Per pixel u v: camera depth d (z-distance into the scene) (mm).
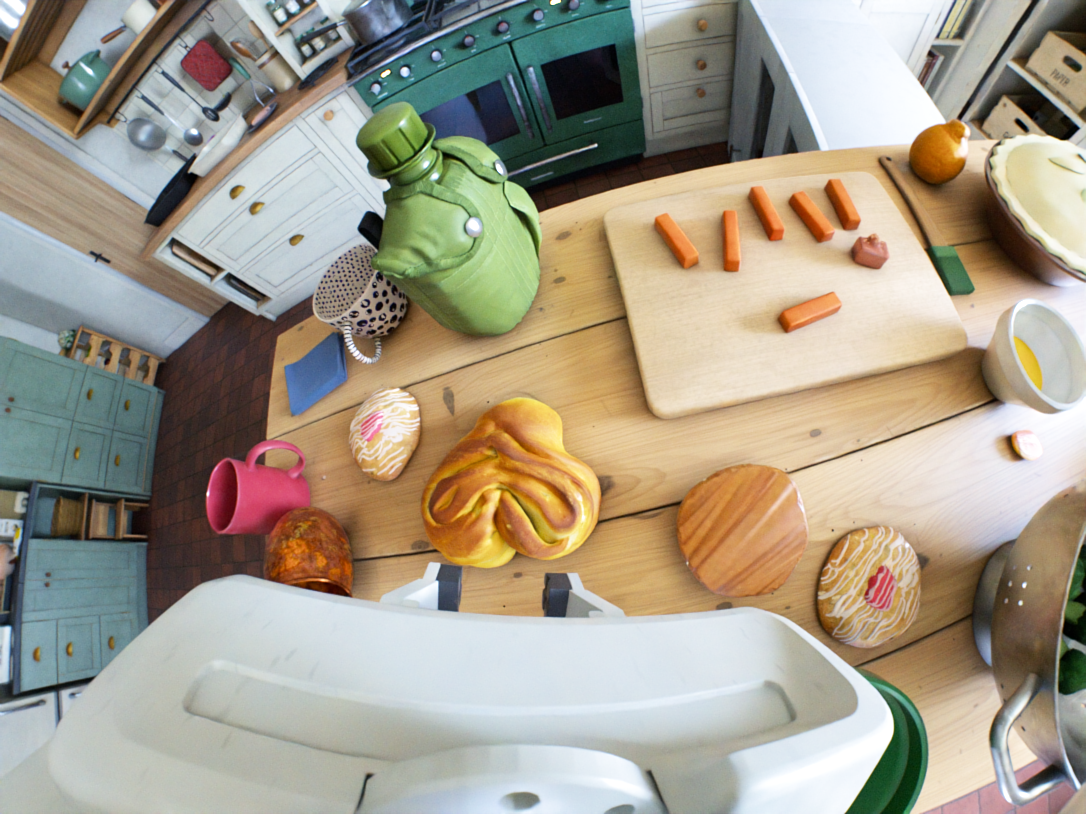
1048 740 82
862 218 277
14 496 1087
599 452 306
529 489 268
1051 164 175
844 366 253
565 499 265
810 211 277
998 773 87
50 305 1343
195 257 1287
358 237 1546
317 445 386
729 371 275
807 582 240
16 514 1076
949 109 1008
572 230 373
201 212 1058
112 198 1081
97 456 1584
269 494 315
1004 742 89
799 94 527
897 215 269
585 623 102
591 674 80
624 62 994
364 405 360
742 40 868
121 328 1882
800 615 235
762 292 284
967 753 156
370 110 993
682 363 286
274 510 319
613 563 281
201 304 2095
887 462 245
